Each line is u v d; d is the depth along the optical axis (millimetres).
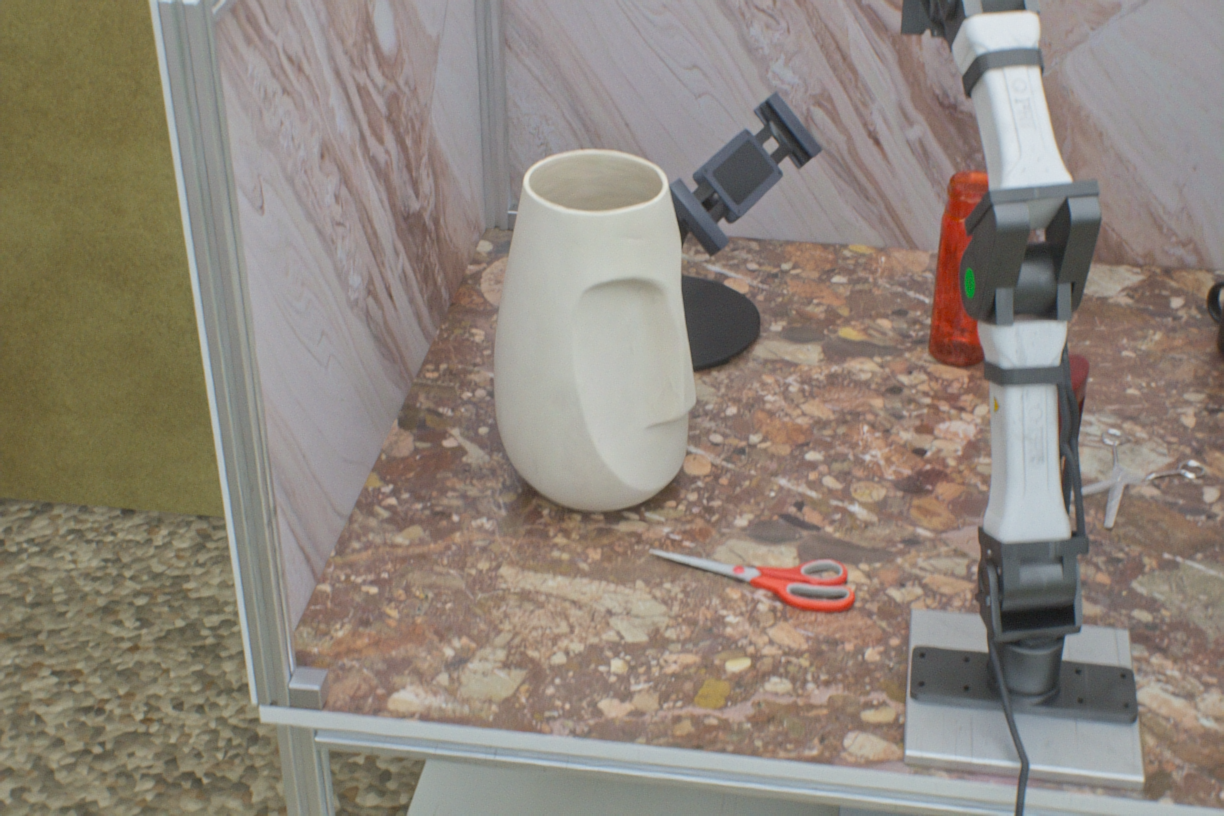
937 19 1705
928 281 2405
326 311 1840
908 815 2142
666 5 2351
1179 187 2376
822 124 2404
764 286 2395
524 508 1993
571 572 1900
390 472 2050
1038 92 1605
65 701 2840
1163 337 2286
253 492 1601
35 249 2993
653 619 1837
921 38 2323
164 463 3187
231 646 2944
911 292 2381
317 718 1733
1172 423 2127
